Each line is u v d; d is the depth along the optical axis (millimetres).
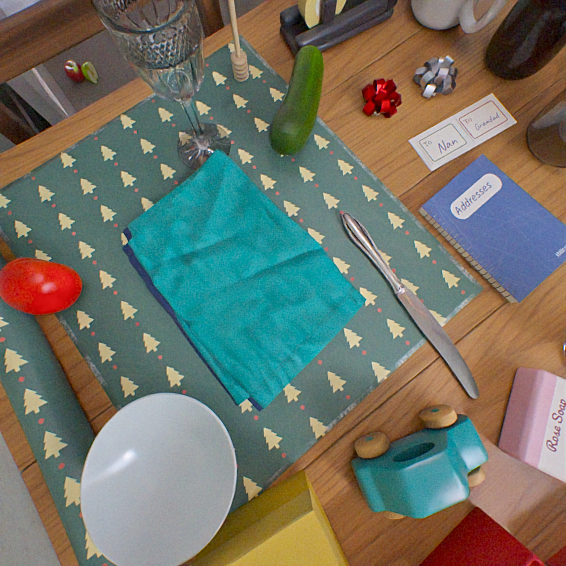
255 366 294
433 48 382
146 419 244
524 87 368
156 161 352
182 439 255
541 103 364
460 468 235
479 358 304
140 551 216
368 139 356
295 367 296
